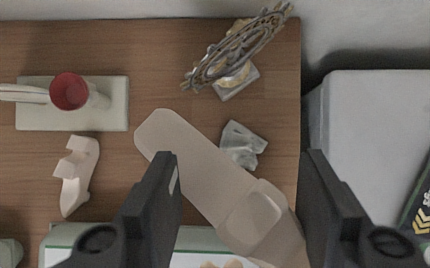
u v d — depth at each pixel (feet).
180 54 1.334
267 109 1.307
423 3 1.192
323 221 0.252
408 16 1.315
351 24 1.409
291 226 0.312
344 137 1.491
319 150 0.328
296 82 1.302
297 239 0.313
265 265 0.313
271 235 0.310
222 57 0.949
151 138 0.415
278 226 0.312
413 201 1.375
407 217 1.366
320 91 1.728
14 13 1.329
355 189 1.484
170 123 0.418
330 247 0.243
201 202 0.365
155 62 1.341
